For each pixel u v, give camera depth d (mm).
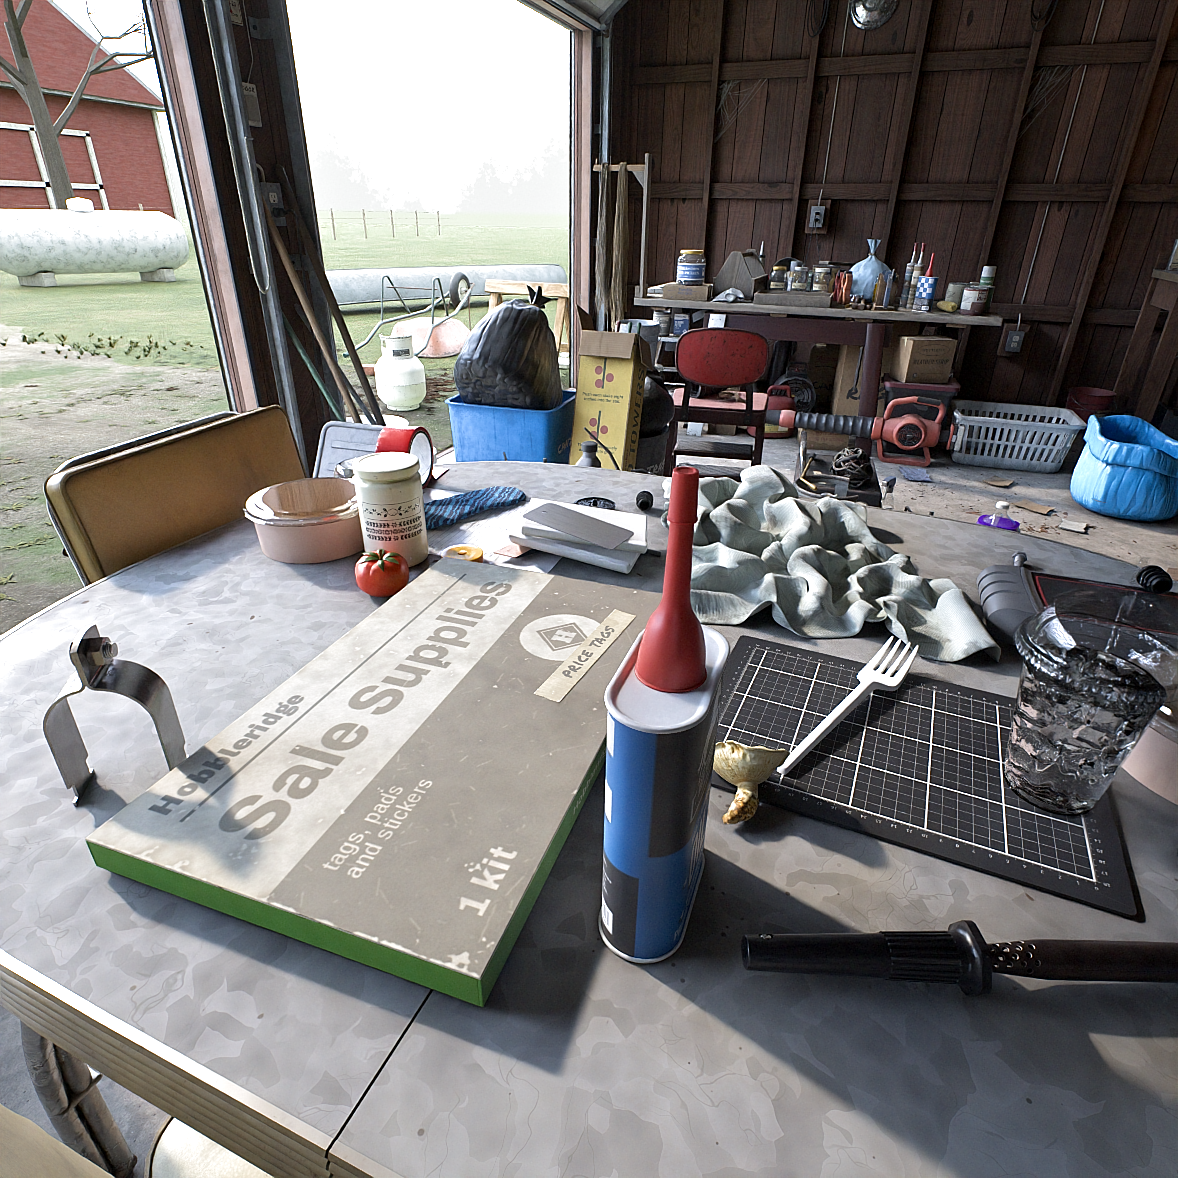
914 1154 325
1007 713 612
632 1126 333
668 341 4258
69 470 853
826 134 4665
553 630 671
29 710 601
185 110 2083
